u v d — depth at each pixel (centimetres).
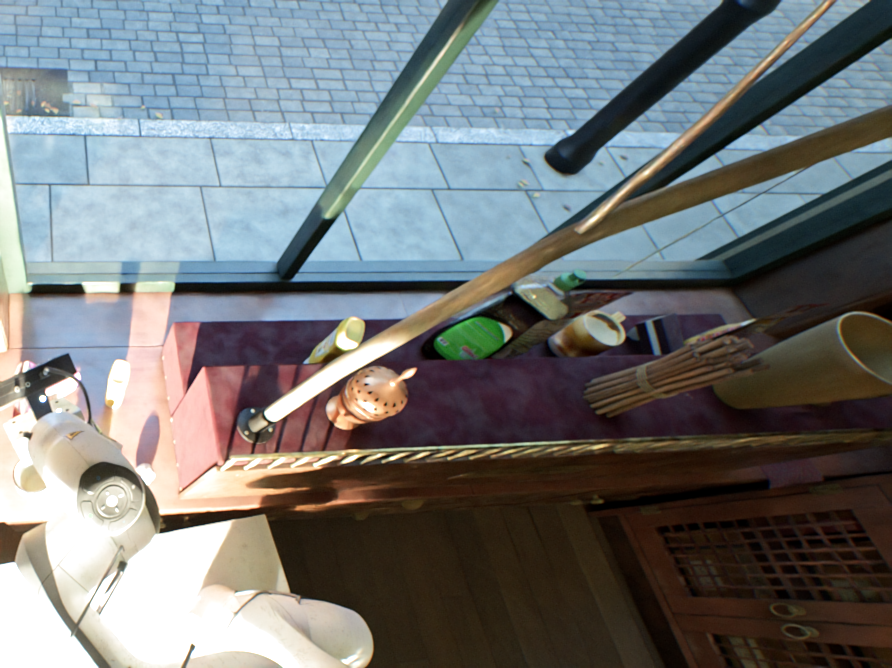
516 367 77.5
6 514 88.1
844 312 107.9
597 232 31.7
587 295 74.7
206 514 115.0
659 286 122.3
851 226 103.0
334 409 71.0
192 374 87.4
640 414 75.8
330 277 111.1
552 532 153.2
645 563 141.6
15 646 92.0
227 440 68.7
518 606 143.4
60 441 40.7
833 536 106.9
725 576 124.7
